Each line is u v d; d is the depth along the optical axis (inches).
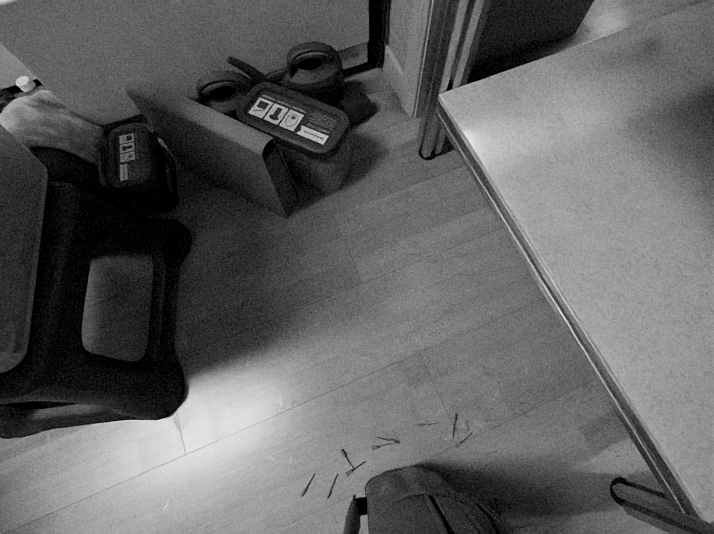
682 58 30.44
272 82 36.16
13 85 40.89
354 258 34.70
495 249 34.83
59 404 30.58
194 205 36.86
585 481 28.20
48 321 21.42
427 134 34.54
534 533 27.10
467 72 36.84
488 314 32.71
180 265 33.42
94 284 34.14
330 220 36.10
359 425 29.74
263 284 33.93
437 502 20.43
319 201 36.84
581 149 27.49
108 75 31.19
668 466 20.74
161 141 39.59
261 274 34.27
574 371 30.96
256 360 31.60
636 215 25.57
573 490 28.00
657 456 21.26
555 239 25.03
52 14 26.07
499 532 19.22
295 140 31.13
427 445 29.18
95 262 34.89
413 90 36.83
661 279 23.97
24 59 27.80
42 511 27.97
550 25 41.27
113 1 26.80
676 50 30.75
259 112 32.48
